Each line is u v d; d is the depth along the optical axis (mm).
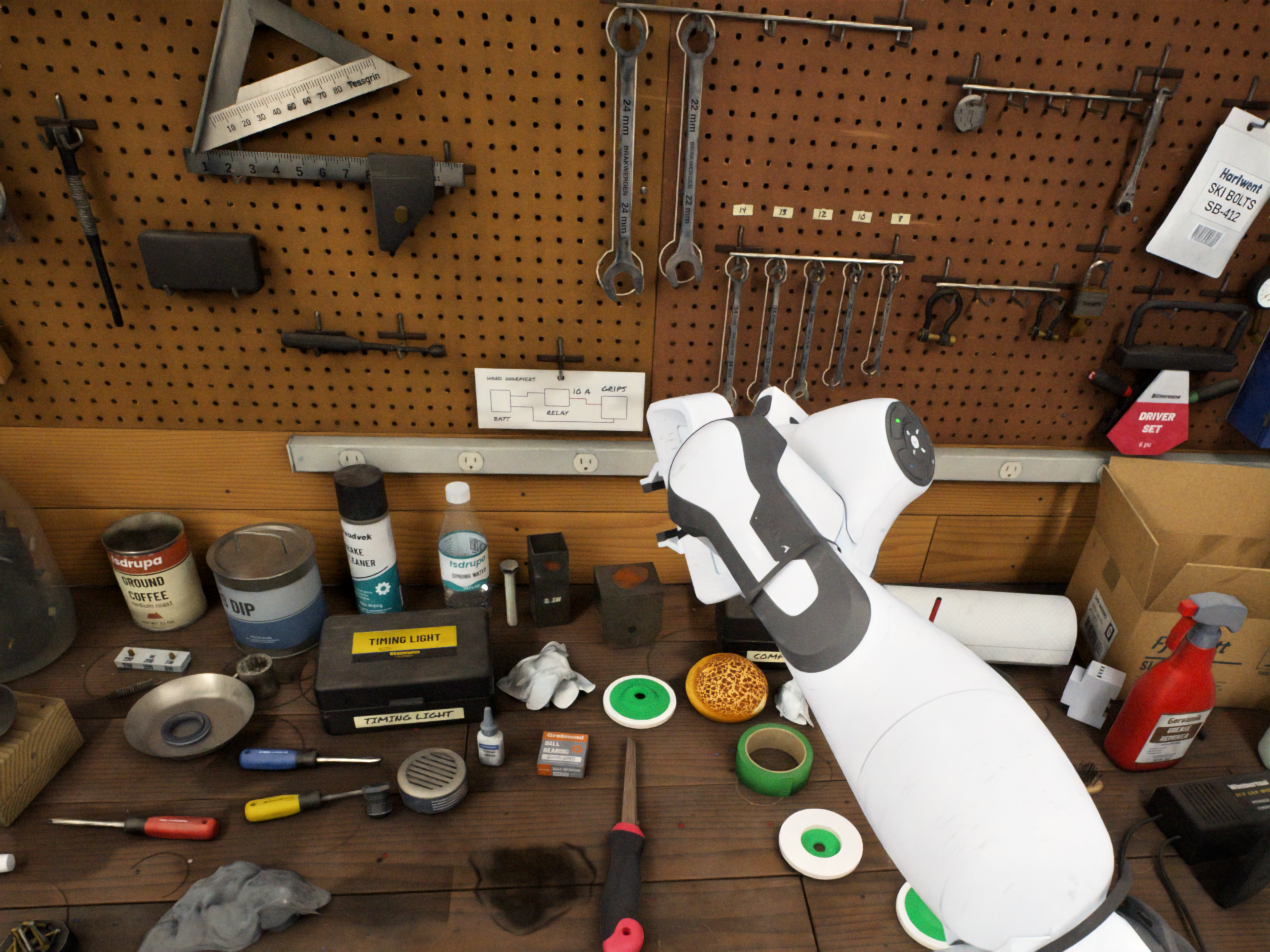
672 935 1004
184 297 1127
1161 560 1461
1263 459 1449
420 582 1442
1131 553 1278
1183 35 1063
